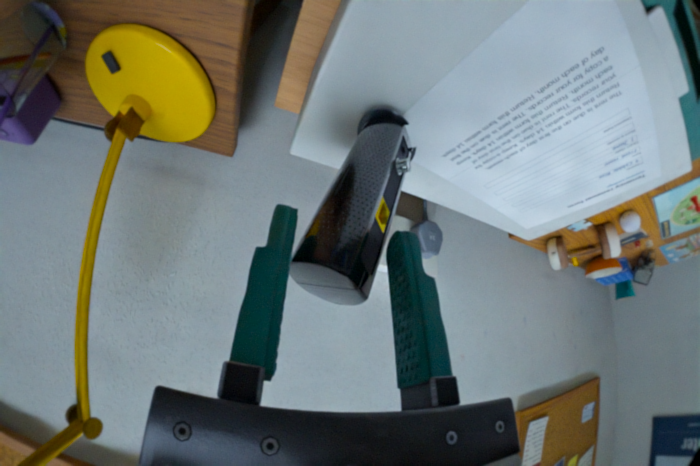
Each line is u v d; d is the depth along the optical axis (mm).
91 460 159
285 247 100
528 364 463
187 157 336
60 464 129
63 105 219
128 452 185
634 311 698
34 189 223
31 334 177
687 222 304
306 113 206
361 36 139
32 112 162
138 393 218
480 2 104
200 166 340
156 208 297
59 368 183
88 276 158
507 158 220
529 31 110
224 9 148
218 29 164
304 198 388
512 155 215
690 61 75
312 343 321
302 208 381
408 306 103
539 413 413
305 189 393
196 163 339
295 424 52
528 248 593
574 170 211
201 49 180
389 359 352
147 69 173
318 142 238
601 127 154
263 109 415
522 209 299
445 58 144
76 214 246
